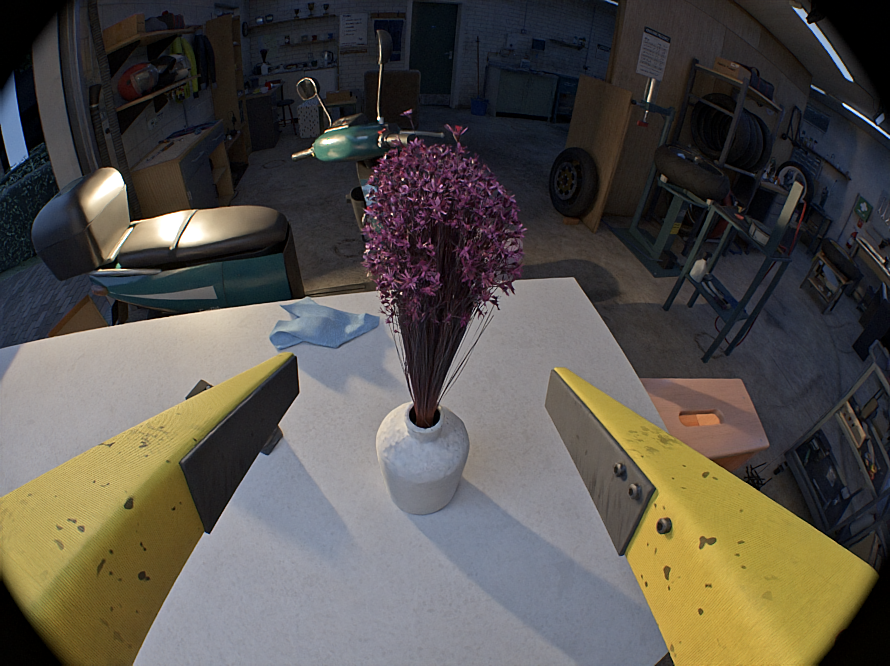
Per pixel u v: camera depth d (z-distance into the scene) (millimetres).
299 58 4376
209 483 52
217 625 296
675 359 1849
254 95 3354
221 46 2496
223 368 580
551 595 370
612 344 682
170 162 1601
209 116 2937
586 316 733
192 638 271
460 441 369
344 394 568
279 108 4501
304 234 2456
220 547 374
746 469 1341
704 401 823
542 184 3360
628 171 2700
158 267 1105
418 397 306
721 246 1826
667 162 1938
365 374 598
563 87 5067
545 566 399
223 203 2621
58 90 737
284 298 1253
